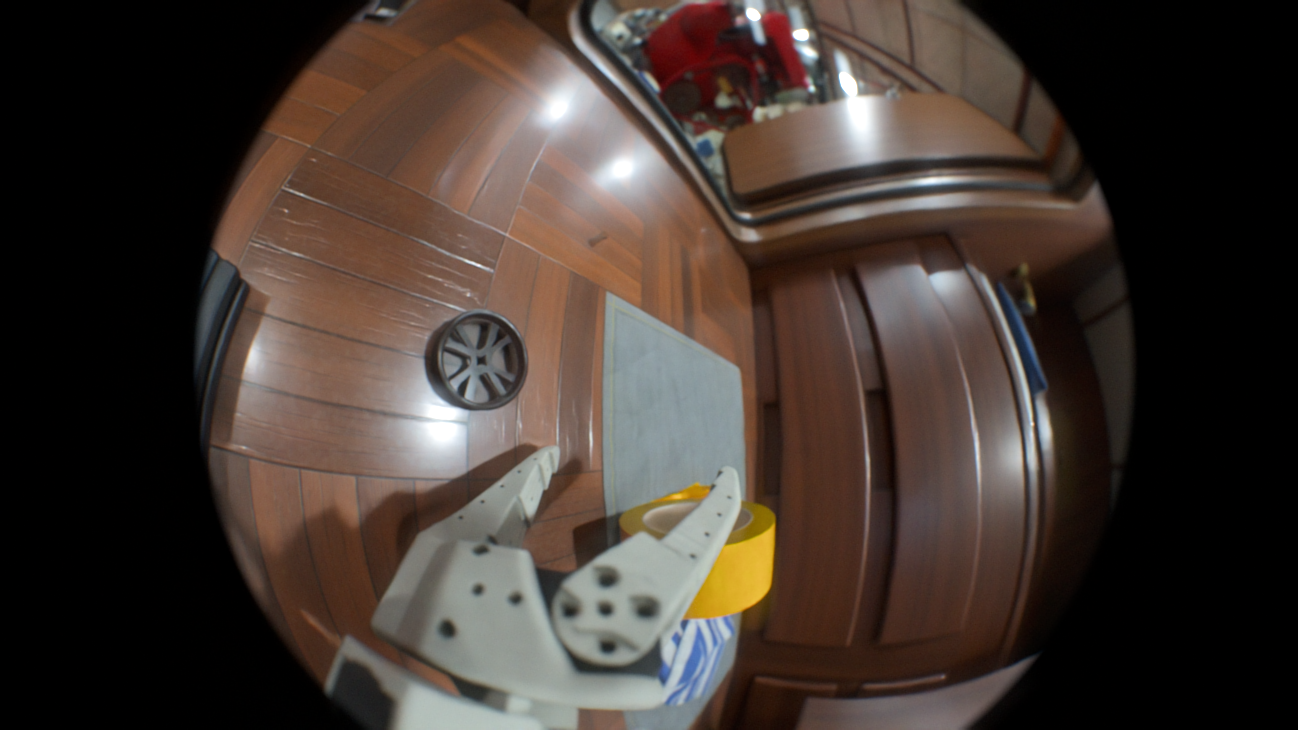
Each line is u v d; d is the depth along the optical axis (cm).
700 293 32.9
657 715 12.4
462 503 8.3
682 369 25.8
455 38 5.1
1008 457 19.1
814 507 36.3
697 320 30.8
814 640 25.2
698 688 19.1
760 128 65.6
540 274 13.4
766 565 11.2
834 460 37.6
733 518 7.8
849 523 32.1
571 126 15.8
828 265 52.5
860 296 46.1
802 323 49.7
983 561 15.4
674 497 20.8
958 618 12.6
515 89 10.7
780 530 37.7
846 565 29.2
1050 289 31.0
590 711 8.2
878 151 37.8
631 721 10.0
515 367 11.0
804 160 49.2
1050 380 36.8
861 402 38.4
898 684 11.8
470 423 9.4
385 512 5.4
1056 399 32.5
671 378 23.8
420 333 7.9
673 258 27.8
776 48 55.0
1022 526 12.3
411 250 7.3
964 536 19.2
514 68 10.2
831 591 28.4
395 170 5.9
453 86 6.9
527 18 9.3
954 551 19.3
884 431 37.0
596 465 15.2
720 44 63.1
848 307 47.0
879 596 24.6
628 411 18.3
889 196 36.0
